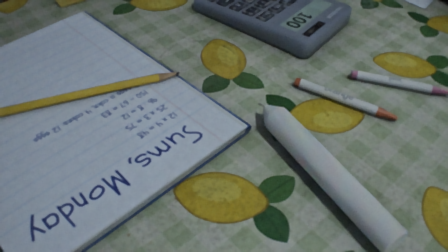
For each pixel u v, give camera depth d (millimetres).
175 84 360
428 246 262
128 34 425
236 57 402
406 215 279
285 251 259
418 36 445
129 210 268
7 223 256
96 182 283
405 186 297
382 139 331
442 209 283
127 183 283
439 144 329
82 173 288
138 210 276
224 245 260
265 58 403
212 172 302
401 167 310
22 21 440
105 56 386
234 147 320
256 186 294
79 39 405
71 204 269
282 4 447
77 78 362
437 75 395
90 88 342
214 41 421
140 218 272
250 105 354
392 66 402
